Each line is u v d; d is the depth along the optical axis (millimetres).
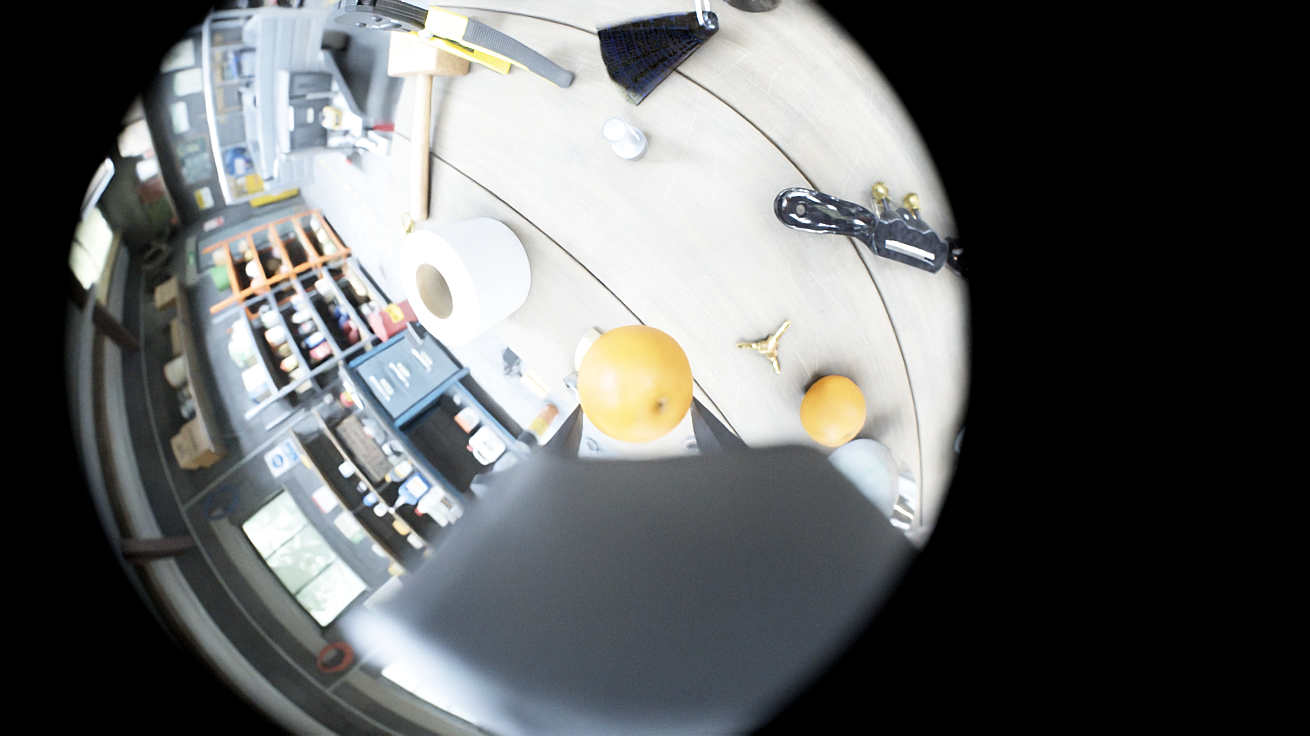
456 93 232
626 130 129
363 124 801
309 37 531
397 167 365
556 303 323
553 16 125
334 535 1427
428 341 2142
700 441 109
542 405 925
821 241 110
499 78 196
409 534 1711
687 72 109
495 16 145
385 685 783
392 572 1321
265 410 1649
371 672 818
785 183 112
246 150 1963
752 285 170
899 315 70
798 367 164
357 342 2312
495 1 131
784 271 145
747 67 78
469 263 244
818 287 127
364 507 1677
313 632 845
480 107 229
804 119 73
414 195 337
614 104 161
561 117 194
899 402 80
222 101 1122
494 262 269
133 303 995
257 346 1729
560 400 849
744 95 94
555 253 286
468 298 258
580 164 213
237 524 1066
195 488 932
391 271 2213
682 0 66
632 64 126
